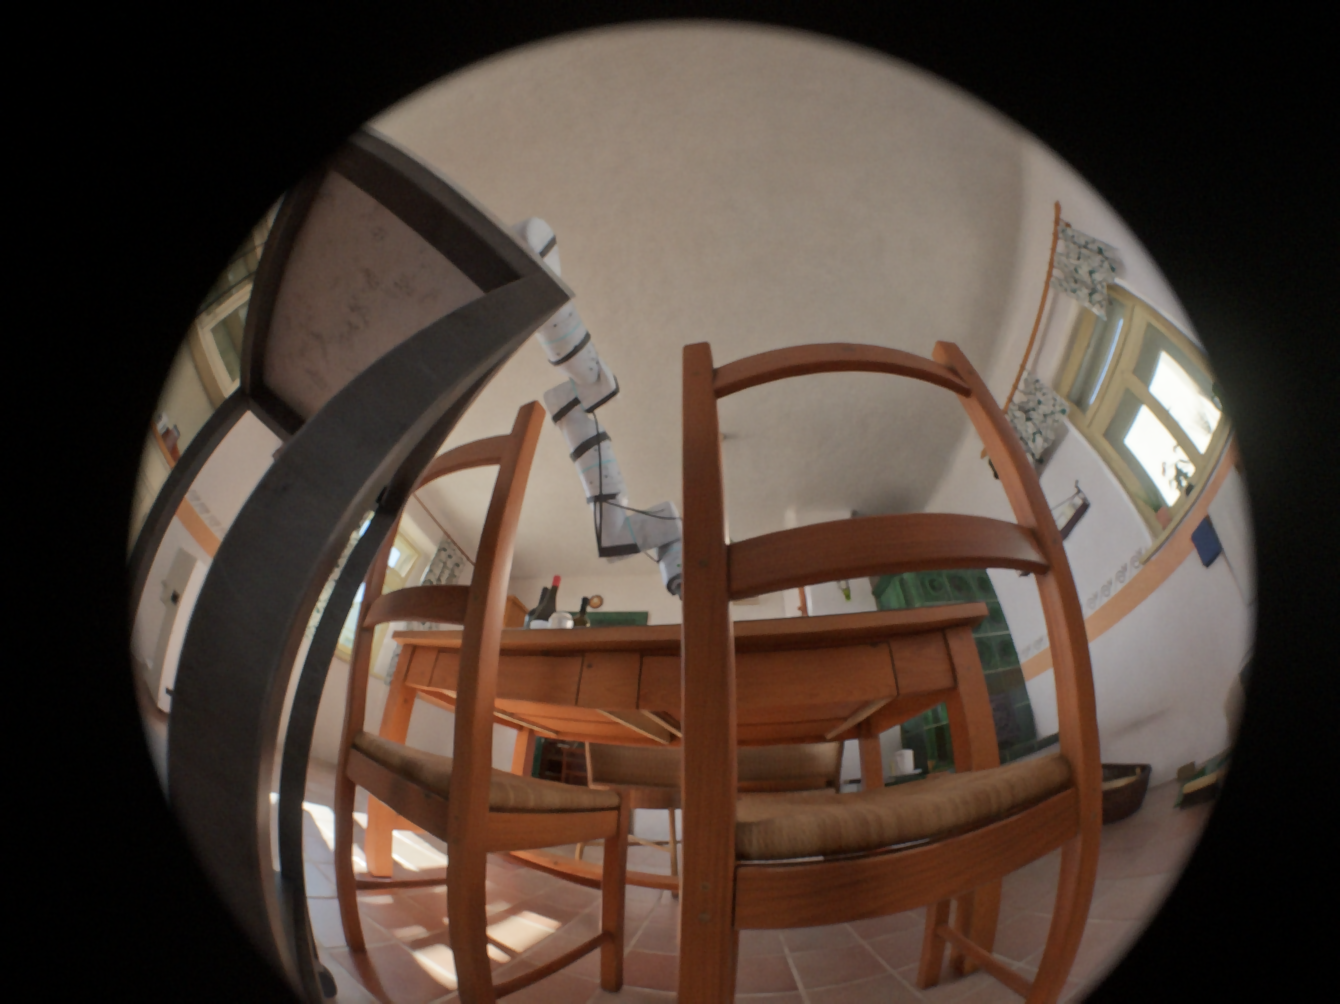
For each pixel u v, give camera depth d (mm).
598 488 758
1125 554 604
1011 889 397
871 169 533
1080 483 840
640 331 1441
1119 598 649
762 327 1398
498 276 154
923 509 2382
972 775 281
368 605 416
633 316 1366
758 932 627
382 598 383
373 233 84
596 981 353
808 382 1646
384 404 81
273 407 168
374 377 75
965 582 1688
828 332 1370
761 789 1112
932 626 567
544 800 362
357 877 357
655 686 635
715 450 300
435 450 297
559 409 703
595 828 457
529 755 1299
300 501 53
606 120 407
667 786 1546
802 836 195
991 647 1435
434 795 266
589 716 910
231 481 529
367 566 324
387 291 146
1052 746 886
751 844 198
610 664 677
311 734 201
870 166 519
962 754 458
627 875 707
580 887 921
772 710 736
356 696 365
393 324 179
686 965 142
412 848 748
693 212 891
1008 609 1494
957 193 451
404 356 86
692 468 298
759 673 612
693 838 195
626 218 907
